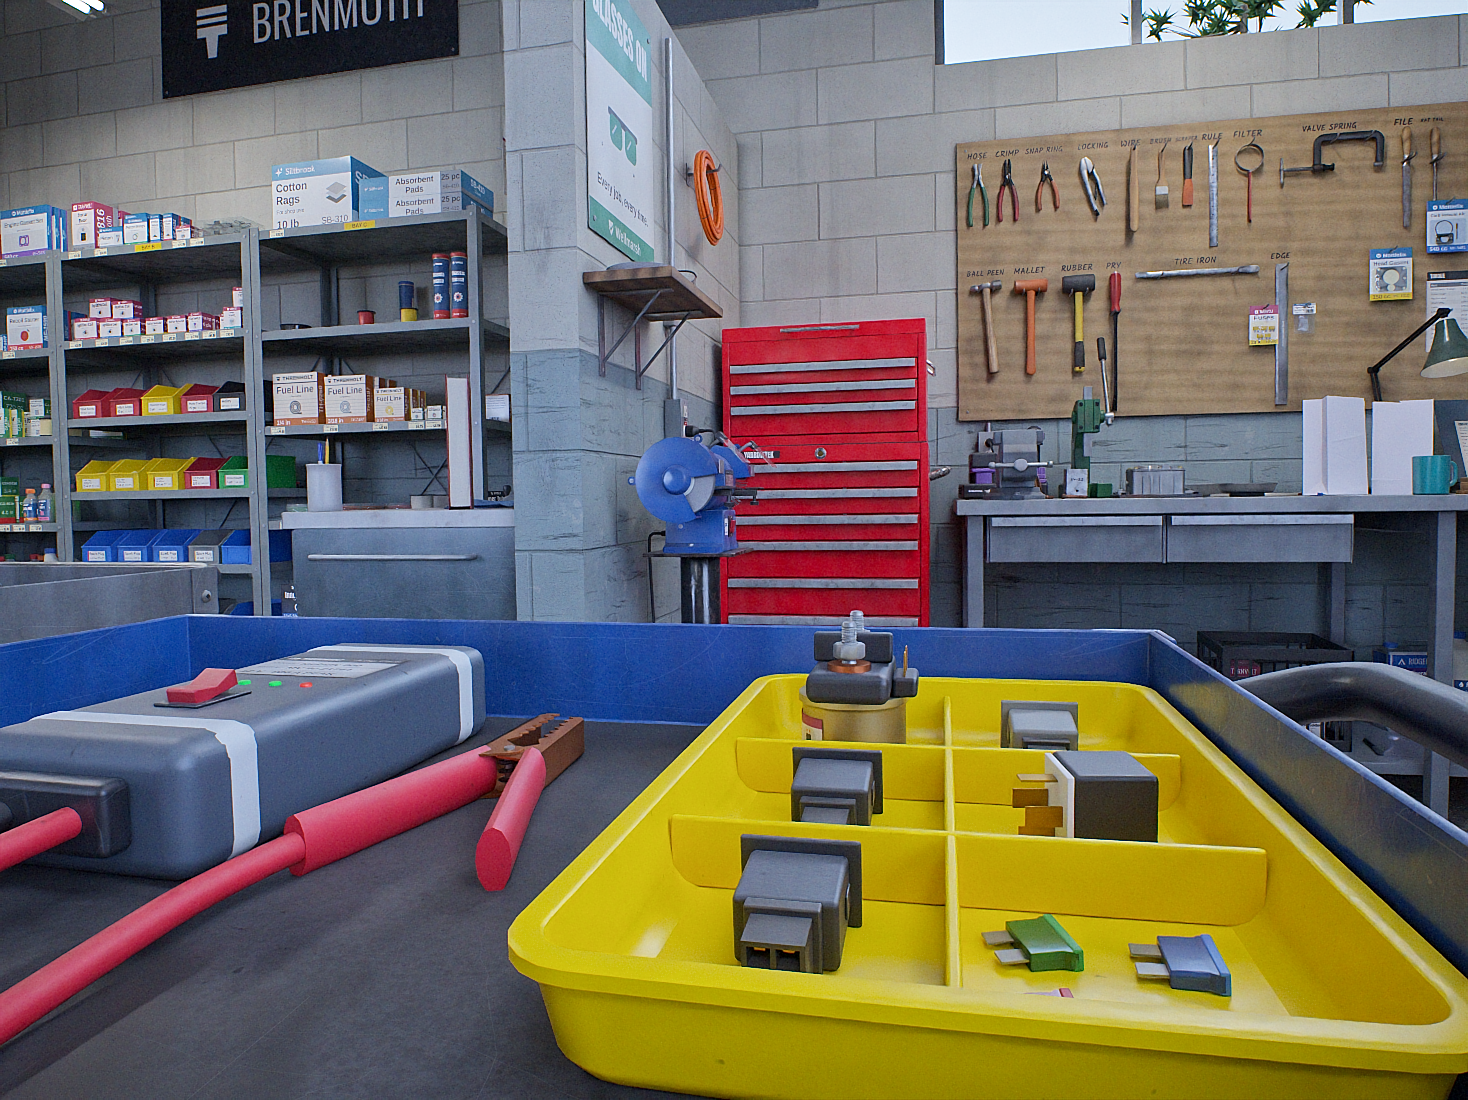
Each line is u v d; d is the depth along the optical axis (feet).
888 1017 0.495
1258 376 9.675
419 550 6.549
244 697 1.079
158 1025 0.643
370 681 1.186
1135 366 9.941
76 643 1.485
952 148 10.304
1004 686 1.334
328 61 11.958
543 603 6.180
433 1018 0.653
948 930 0.619
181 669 1.697
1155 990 0.652
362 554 6.653
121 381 12.955
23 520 12.198
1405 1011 0.519
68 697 1.470
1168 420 9.949
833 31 10.527
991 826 0.987
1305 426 7.870
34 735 0.921
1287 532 7.625
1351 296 9.438
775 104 10.716
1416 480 7.429
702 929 0.761
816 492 9.058
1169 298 9.830
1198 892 0.749
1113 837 0.861
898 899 0.804
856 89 10.504
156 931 0.739
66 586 2.359
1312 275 9.510
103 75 12.782
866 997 0.499
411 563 6.568
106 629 1.541
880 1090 0.521
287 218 10.693
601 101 6.396
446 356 11.806
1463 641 8.797
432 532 6.519
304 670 1.246
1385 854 0.618
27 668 1.402
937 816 1.021
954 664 1.404
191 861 0.882
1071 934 0.740
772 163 10.759
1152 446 9.998
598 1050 0.558
